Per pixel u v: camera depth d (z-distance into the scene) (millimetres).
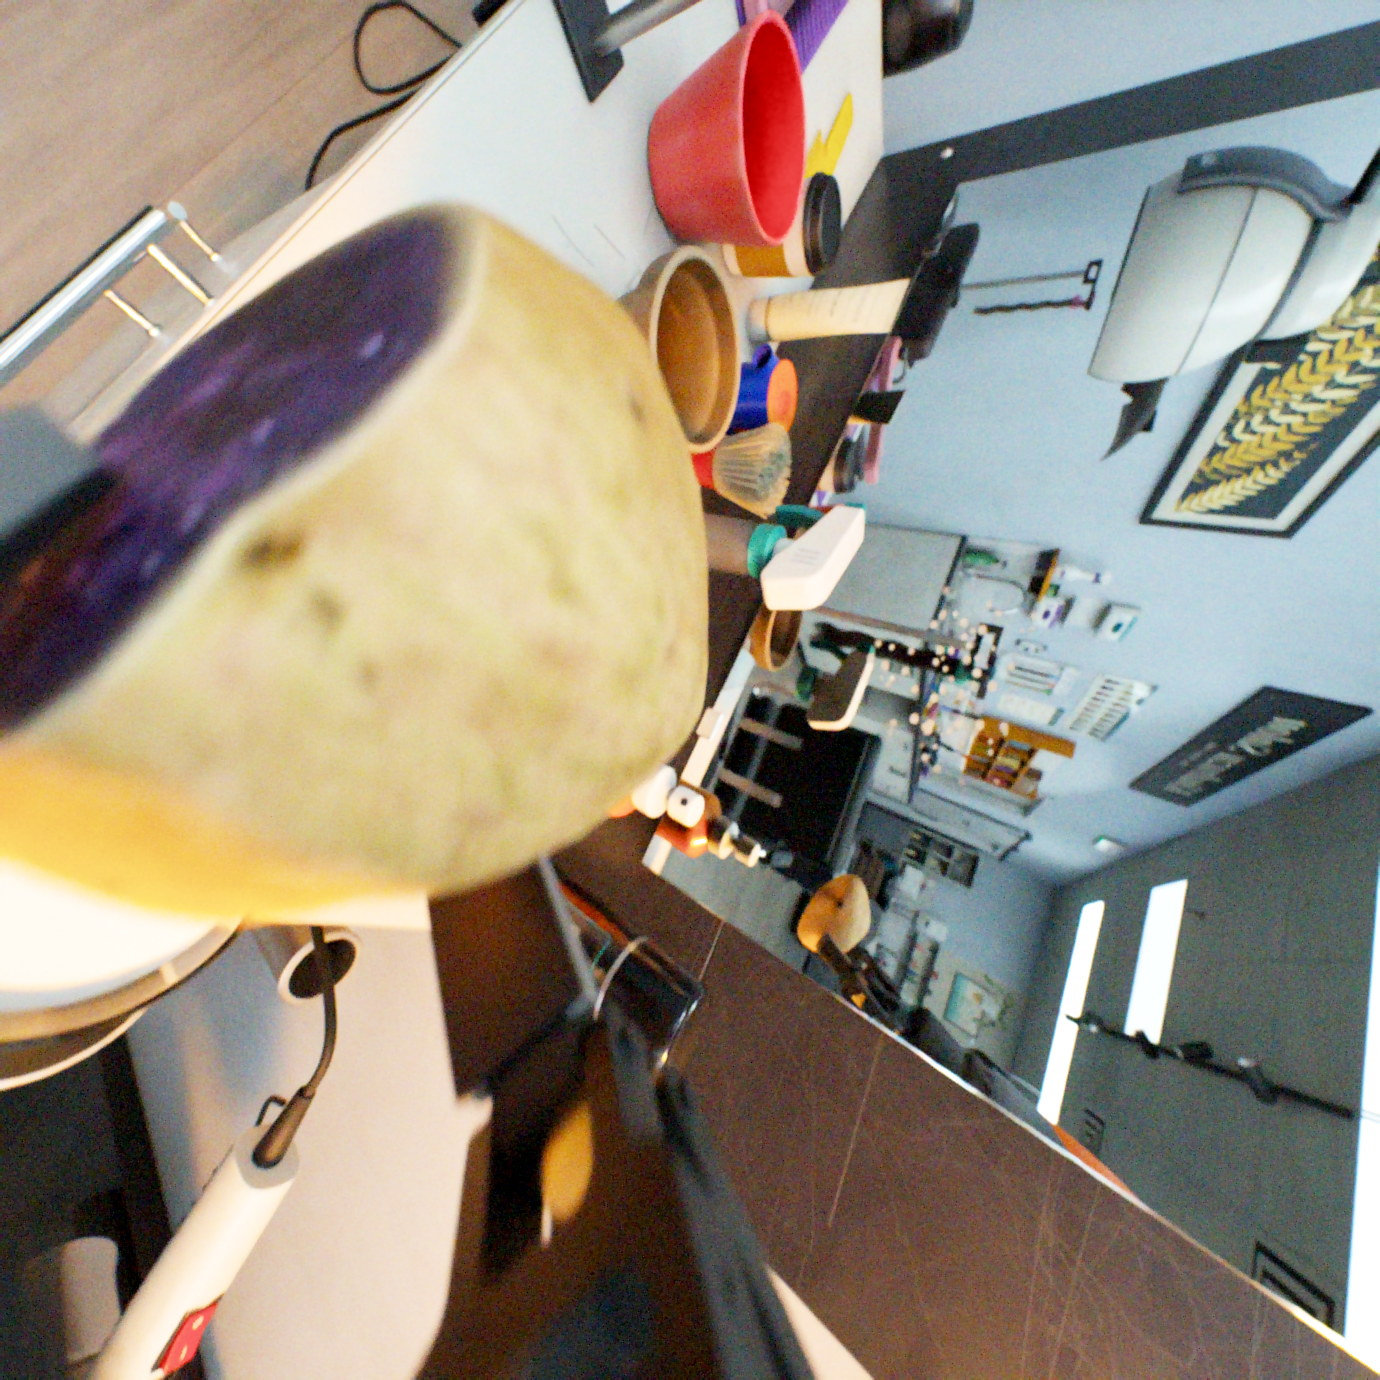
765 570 300
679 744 83
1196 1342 196
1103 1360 203
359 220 239
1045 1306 215
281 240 219
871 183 673
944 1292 228
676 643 65
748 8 398
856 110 600
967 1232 233
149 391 57
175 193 692
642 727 63
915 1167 249
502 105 277
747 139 384
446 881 56
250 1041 492
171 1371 256
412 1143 383
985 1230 231
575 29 293
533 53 283
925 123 739
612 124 336
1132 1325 204
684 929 344
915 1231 239
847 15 532
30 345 216
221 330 58
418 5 855
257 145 743
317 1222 386
